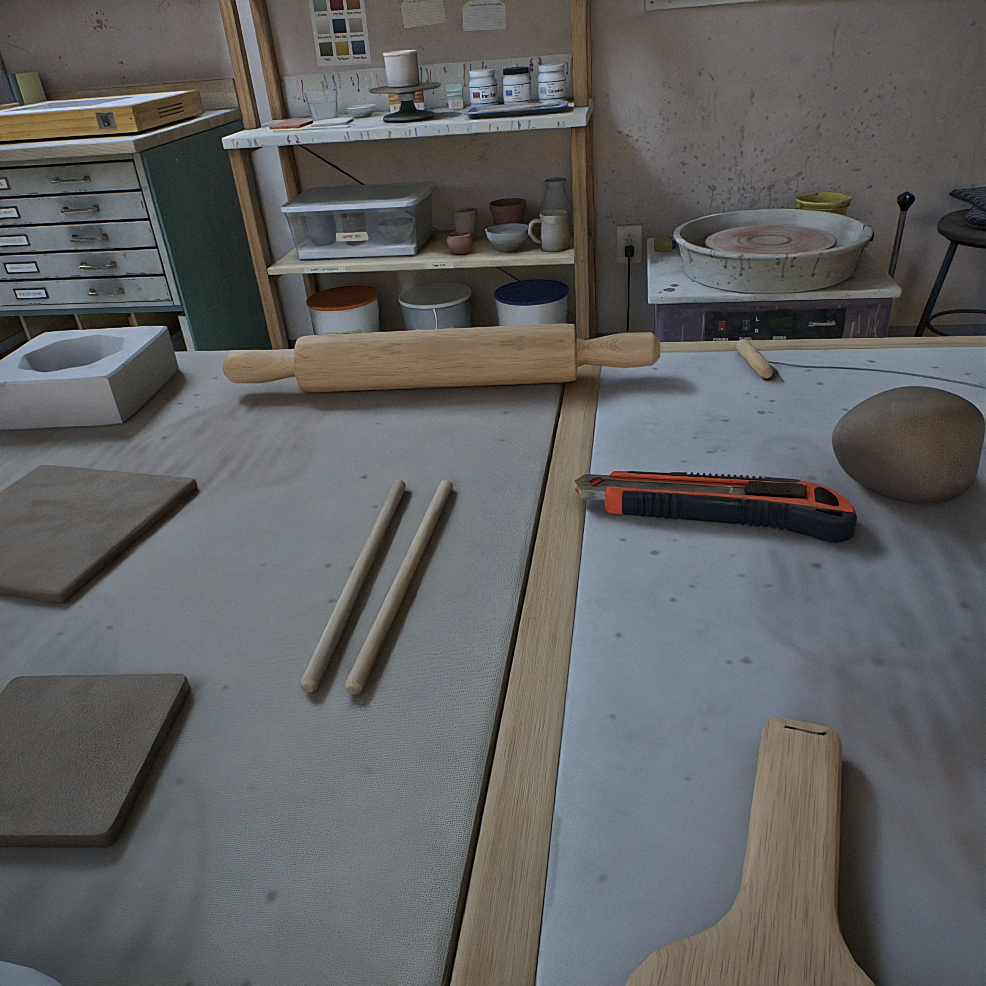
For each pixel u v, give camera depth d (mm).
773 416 634
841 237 2259
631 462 590
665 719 381
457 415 680
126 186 2188
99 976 297
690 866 316
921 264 2602
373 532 520
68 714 401
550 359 690
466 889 321
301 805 355
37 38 2656
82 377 696
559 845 329
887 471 498
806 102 2424
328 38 2528
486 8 2424
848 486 539
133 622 474
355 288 2793
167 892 324
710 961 269
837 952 269
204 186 2440
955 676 389
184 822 352
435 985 286
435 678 416
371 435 660
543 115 2189
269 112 2665
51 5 2600
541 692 403
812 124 2451
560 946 294
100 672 439
